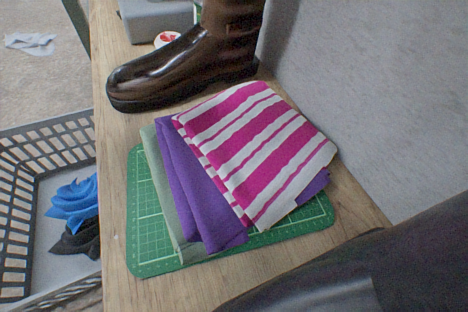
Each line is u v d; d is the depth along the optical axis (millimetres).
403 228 163
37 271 595
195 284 243
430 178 237
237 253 264
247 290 242
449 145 214
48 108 955
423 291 128
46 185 741
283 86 451
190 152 322
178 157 306
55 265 605
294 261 261
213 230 258
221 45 381
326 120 361
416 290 132
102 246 261
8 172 631
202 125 339
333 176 333
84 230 595
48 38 1279
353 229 287
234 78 449
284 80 443
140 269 247
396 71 242
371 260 172
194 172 300
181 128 341
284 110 379
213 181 299
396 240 159
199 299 235
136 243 262
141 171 320
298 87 407
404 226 164
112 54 495
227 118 357
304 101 401
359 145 313
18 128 600
